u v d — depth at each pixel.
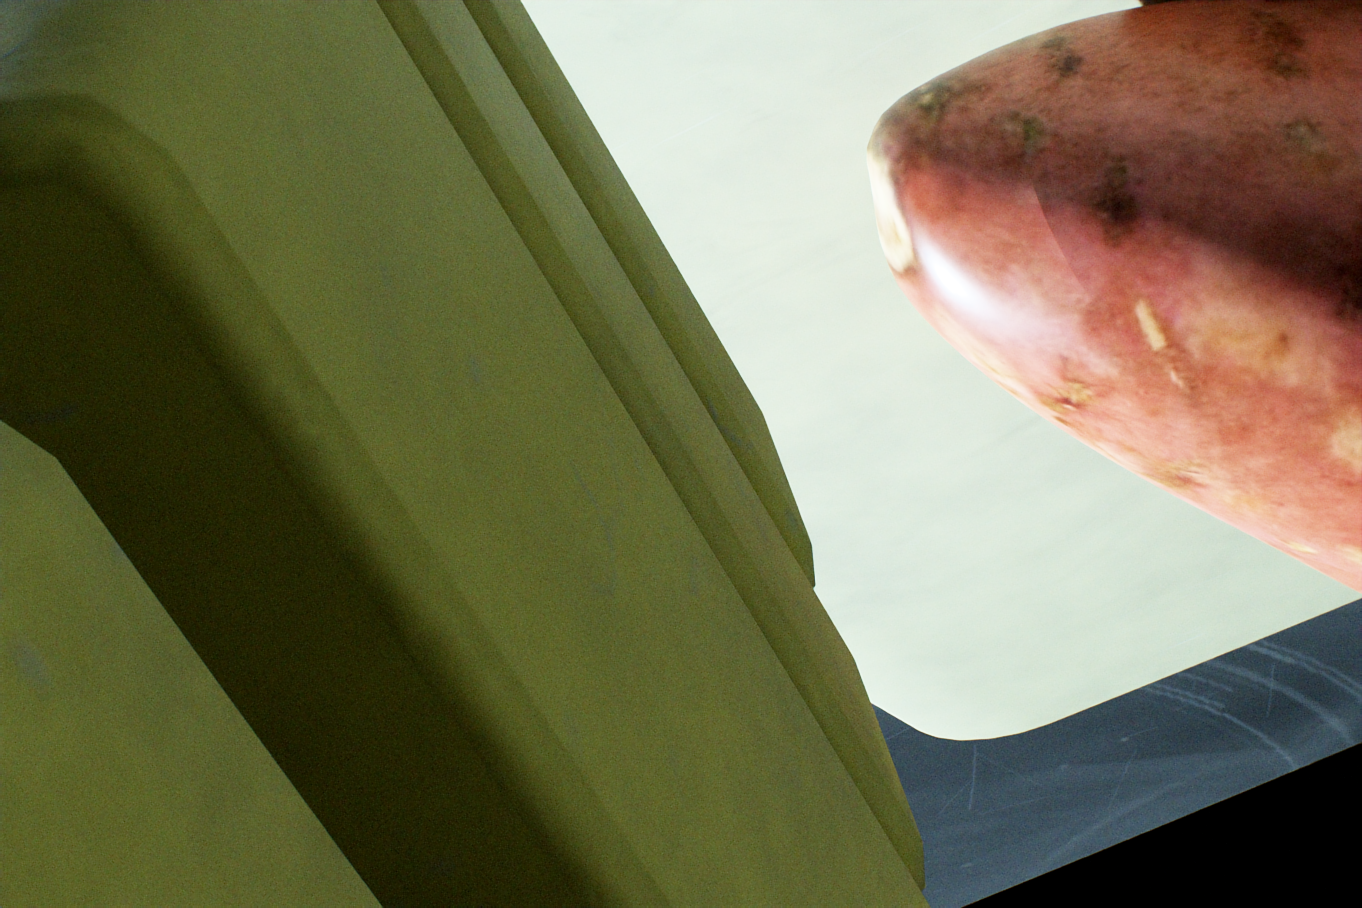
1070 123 0.313
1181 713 0.569
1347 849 3.269
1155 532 0.468
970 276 0.317
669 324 0.055
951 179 0.315
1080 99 0.315
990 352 0.323
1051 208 0.311
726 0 0.334
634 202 0.060
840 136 0.361
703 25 0.337
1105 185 0.310
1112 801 0.604
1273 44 0.318
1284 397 0.313
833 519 0.447
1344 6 0.326
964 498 0.448
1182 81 0.314
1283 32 0.320
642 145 0.356
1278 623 0.506
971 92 0.319
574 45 0.337
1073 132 0.313
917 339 0.405
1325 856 2.970
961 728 0.523
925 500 0.446
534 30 0.058
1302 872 2.896
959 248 0.316
